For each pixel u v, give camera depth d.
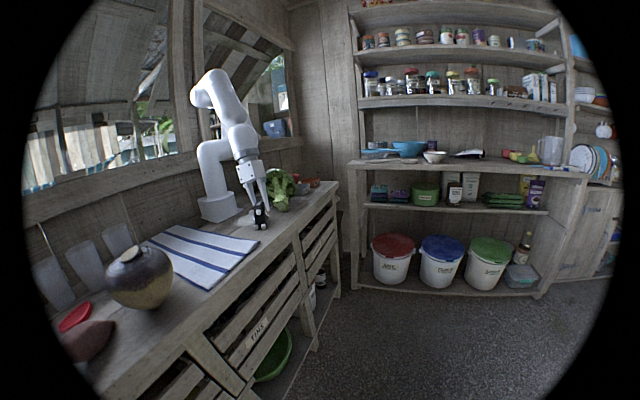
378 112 1.267
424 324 0.917
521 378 0.421
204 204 0.607
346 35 0.918
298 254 0.654
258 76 1.386
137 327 0.196
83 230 0.309
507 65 0.786
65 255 0.252
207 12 0.628
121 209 0.425
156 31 1.090
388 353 0.793
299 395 0.623
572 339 0.419
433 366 0.664
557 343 0.460
